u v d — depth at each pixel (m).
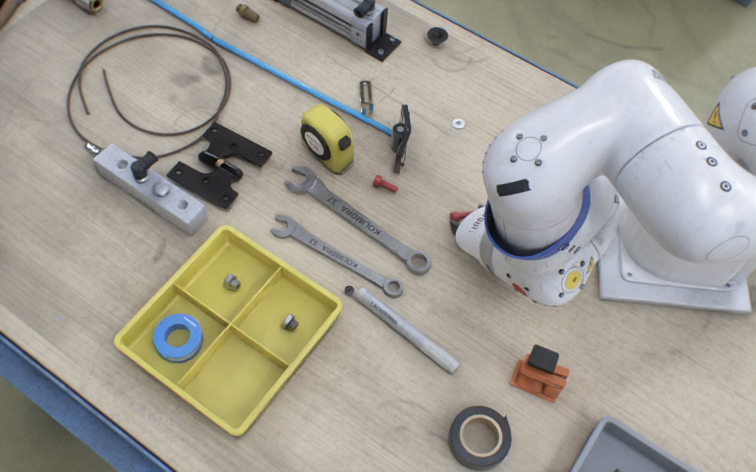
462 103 1.079
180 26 1.131
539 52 2.310
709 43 2.351
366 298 0.912
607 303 0.936
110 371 0.874
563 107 0.625
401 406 0.865
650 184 0.591
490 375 0.887
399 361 0.891
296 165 1.019
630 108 0.607
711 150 0.587
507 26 2.357
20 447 1.695
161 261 0.943
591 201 0.733
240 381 0.870
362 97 1.074
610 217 0.761
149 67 1.091
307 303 0.919
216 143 1.015
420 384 0.879
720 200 0.568
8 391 1.755
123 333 0.864
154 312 0.896
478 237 0.897
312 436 0.846
